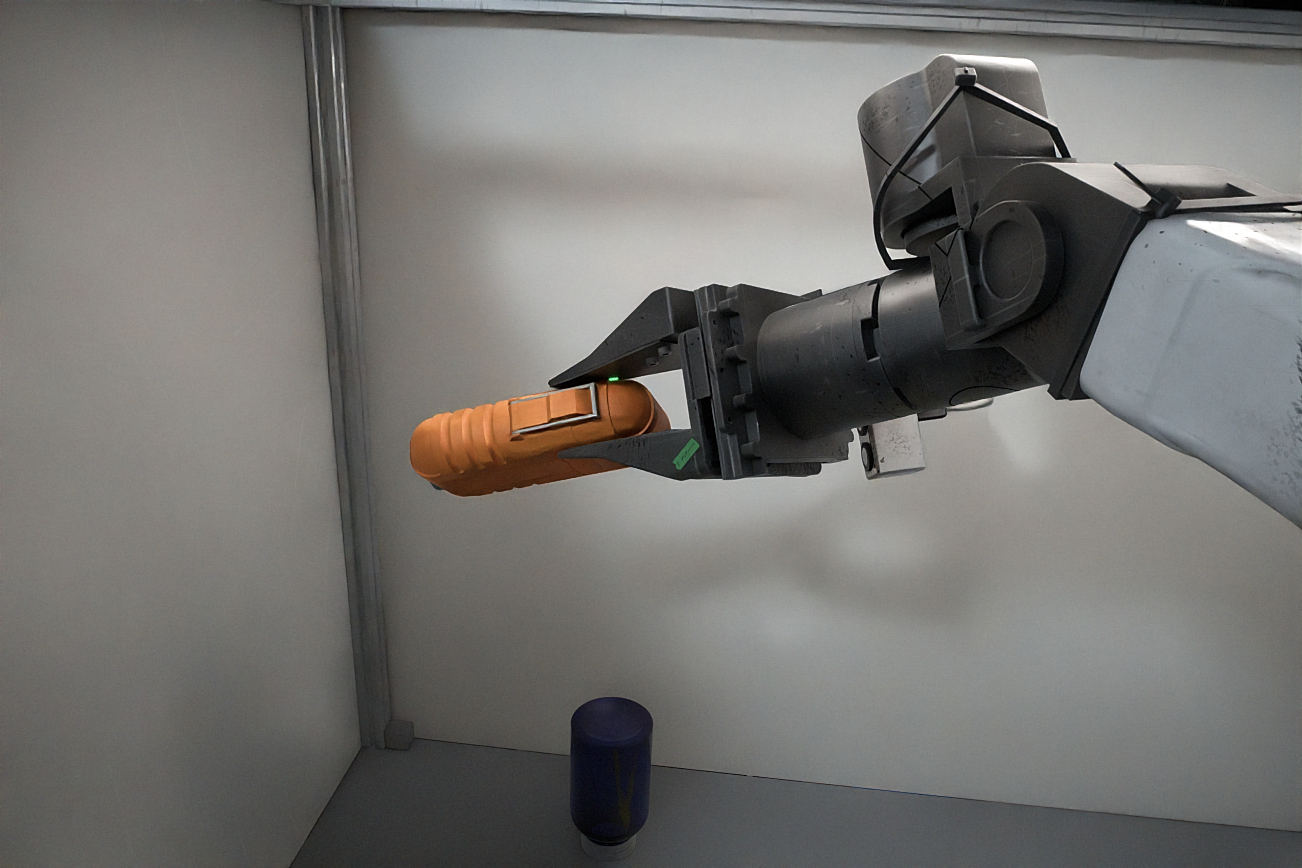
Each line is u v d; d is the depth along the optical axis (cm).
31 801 42.1
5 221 38.1
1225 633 70.3
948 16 56.5
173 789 53.3
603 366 43.1
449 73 62.7
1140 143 59.4
